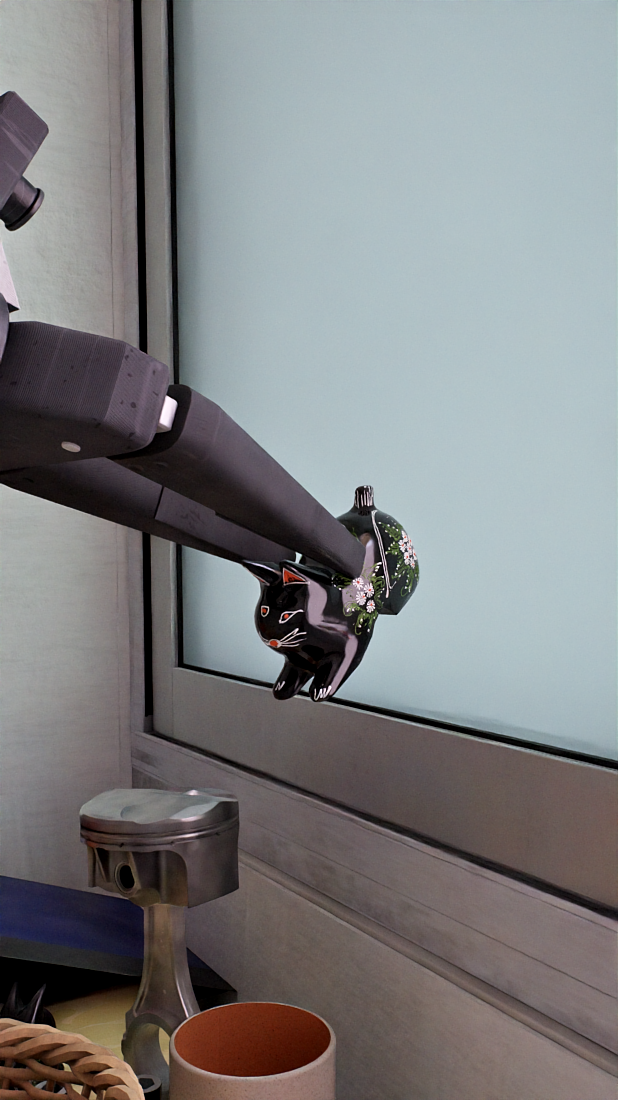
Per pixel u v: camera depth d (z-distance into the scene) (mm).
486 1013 513
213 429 310
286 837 707
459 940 548
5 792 906
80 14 942
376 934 601
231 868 566
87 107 945
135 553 944
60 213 932
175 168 895
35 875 919
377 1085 597
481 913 530
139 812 556
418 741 588
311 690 410
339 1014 632
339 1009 632
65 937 748
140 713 939
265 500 343
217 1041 526
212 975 771
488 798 537
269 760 744
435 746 575
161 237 900
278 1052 530
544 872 502
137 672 944
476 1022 520
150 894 562
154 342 917
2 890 823
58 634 930
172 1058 477
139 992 587
